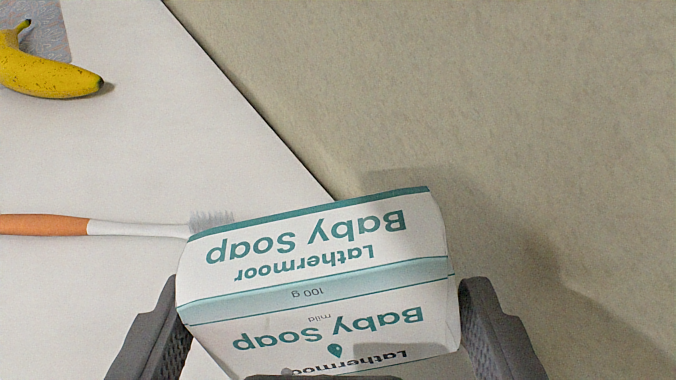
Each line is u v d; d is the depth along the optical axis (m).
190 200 0.309
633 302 0.152
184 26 0.487
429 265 0.146
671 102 0.114
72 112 0.366
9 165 0.327
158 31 0.444
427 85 0.200
